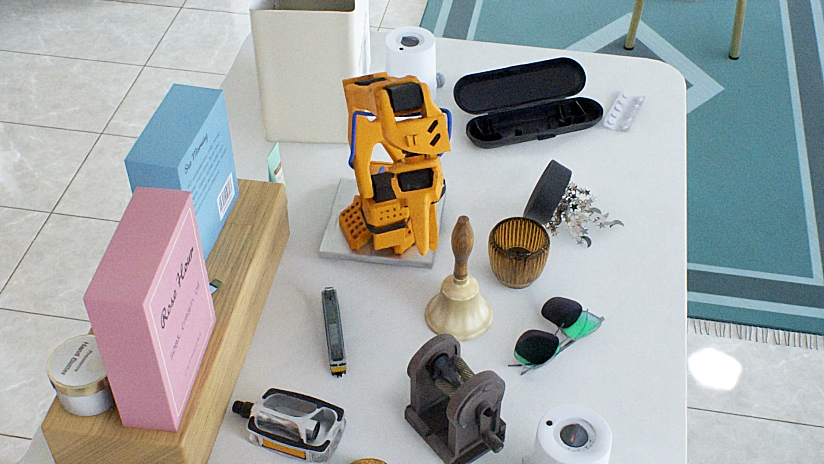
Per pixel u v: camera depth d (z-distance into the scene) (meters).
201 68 2.946
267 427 1.165
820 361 2.185
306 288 1.316
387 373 1.219
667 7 3.156
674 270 1.337
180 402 1.055
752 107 2.800
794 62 2.949
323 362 1.231
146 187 1.033
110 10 3.164
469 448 1.132
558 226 1.395
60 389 1.037
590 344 1.249
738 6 2.865
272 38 1.402
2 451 2.033
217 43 3.035
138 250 0.969
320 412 1.156
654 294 1.307
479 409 1.078
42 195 2.565
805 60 2.955
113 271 0.950
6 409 2.104
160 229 0.989
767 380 2.150
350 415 1.176
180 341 1.037
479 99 1.558
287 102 1.474
